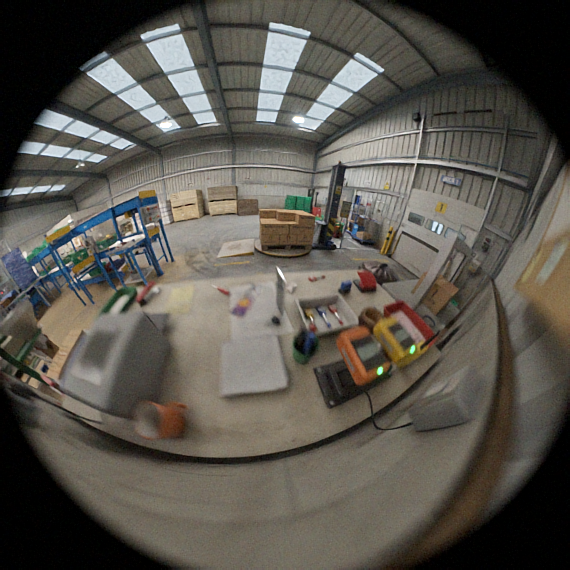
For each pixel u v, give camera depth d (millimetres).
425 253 2659
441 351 493
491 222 885
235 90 1651
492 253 1017
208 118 2976
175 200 5611
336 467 90
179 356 313
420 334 441
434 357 350
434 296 699
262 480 83
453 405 54
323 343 419
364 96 1681
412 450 55
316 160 7462
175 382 250
